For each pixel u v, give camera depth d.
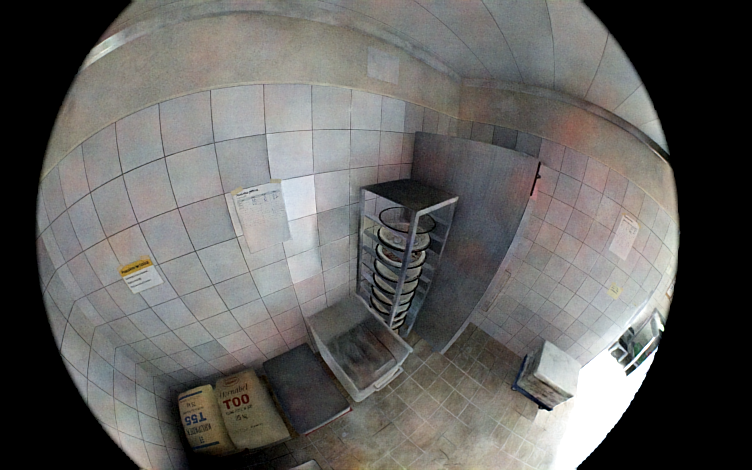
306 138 0.709
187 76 0.312
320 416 0.778
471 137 1.287
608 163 0.403
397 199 0.813
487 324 1.588
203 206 0.560
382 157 1.009
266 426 0.632
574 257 0.783
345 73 0.655
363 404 1.107
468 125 1.265
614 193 0.410
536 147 0.874
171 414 0.411
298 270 0.990
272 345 1.116
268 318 0.994
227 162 0.558
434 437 0.788
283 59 0.487
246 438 0.523
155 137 0.336
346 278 1.286
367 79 0.728
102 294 0.268
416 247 0.952
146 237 0.426
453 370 1.310
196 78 0.339
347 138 0.825
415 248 0.947
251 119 0.541
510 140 1.027
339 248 1.114
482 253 0.914
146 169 0.355
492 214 0.813
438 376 1.282
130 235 0.370
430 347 1.560
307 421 0.737
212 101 0.420
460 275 1.075
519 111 0.873
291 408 0.800
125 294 0.377
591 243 0.642
